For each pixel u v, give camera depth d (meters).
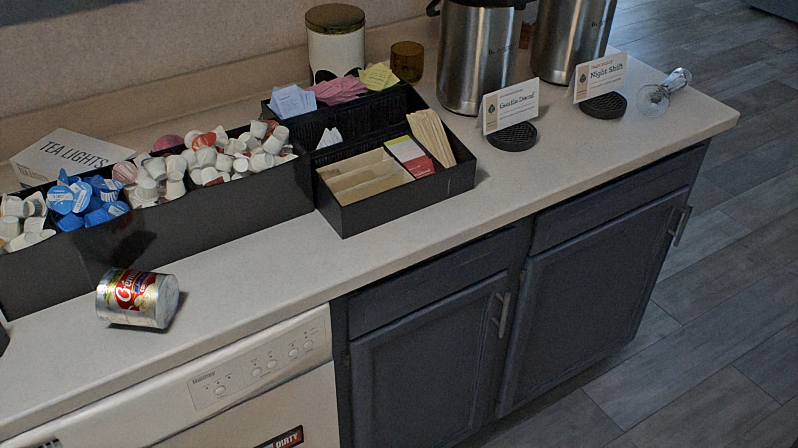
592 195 1.362
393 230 1.150
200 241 1.088
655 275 1.768
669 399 1.965
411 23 1.631
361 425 1.379
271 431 1.189
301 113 1.227
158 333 0.968
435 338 1.360
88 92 1.318
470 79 1.376
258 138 1.161
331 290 1.054
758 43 3.857
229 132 1.156
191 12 1.338
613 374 2.032
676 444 1.851
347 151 1.203
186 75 1.394
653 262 1.718
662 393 1.981
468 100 1.408
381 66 1.331
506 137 1.349
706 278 2.358
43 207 1.008
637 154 1.339
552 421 1.903
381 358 1.293
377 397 1.369
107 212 0.979
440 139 1.244
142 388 0.939
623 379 2.018
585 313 1.688
